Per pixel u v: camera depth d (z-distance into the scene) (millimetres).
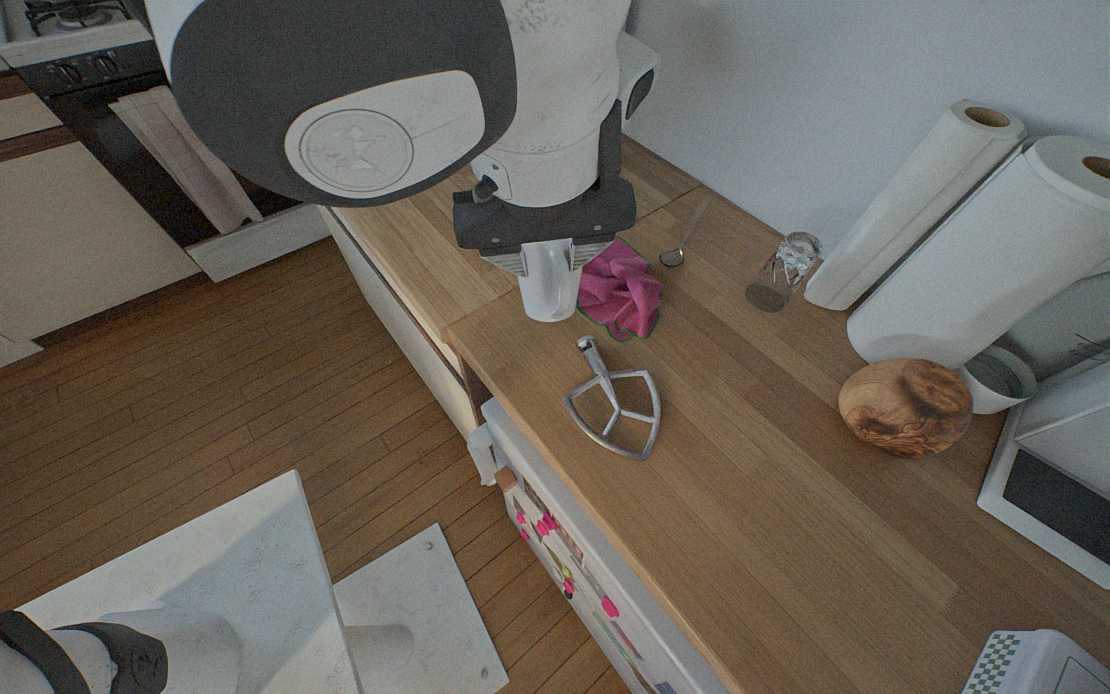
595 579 598
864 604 424
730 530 461
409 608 1171
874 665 396
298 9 110
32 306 1458
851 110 573
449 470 1405
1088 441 449
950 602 427
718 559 444
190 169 1388
